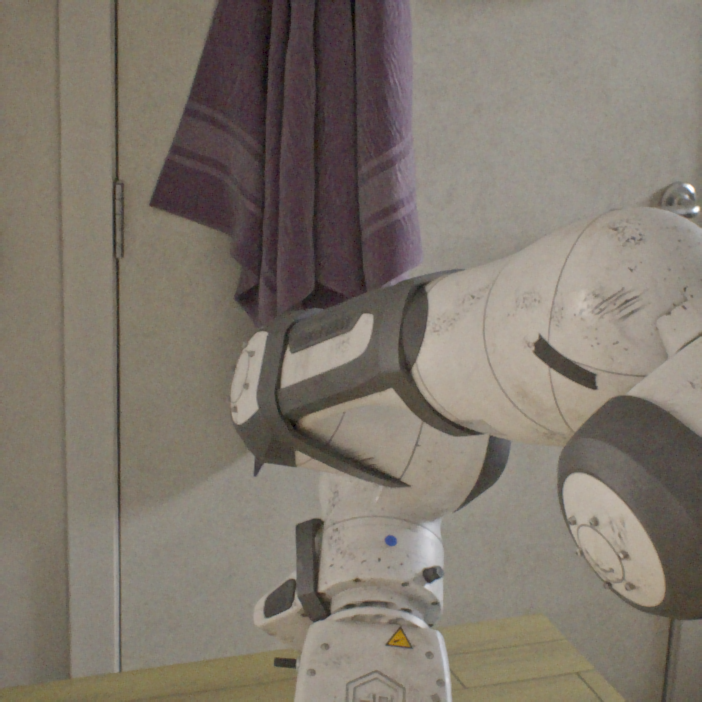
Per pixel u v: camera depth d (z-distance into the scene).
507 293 0.904
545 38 2.236
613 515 0.766
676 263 0.842
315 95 2.060
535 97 2.259
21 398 2.152
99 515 2.225
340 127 2.054
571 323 0.848
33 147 2.057
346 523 1.193
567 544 2.502
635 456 0.759
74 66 2.030
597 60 2.271
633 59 2.288
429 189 2.250
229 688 1.633
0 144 2.043
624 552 0.767
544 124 2.275
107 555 2.246
